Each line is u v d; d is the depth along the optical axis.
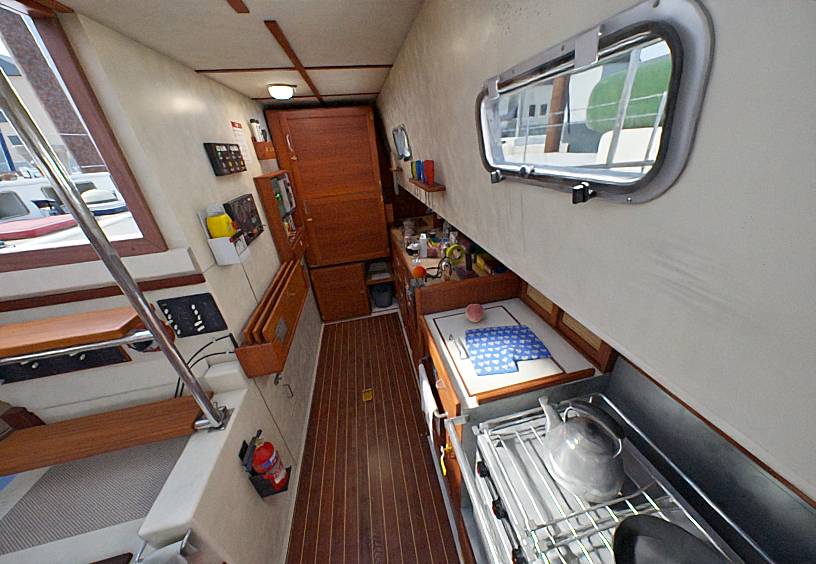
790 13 0.179
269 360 1.116
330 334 2.584
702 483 0.650
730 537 0.610
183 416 0.952
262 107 1.929
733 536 0.604
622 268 0.379
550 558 0.534
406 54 1.001
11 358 0.707
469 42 0.564
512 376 0.872
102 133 0.719
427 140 1.113
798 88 0.186
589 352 0.913
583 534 0.526
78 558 0.765
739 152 0.225
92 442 0.886
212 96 1.222
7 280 0.812
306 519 1.295
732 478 0.589
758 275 0.239
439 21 0.662
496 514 0.632
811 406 0.234
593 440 0.581
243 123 1.533
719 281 0.270
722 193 0.244
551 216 0.494
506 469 0.682
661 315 0.345
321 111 1.961
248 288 1.273
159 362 1.060
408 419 1.728
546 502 0.615
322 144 2.057
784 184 0.207
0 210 1.717
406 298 1.877
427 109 0.978
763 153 0.212
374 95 1.944
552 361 0.918
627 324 0.404
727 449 0.589
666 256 0.313
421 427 1.673
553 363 0.909
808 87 0.182
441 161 1.024
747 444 0.293
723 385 0.300
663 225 0.305
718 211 0.252
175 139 0.916
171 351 0.794
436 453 1.501
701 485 0.653
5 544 0.805
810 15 0.172
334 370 2.158
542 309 1.117
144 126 0.787
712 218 0.258
